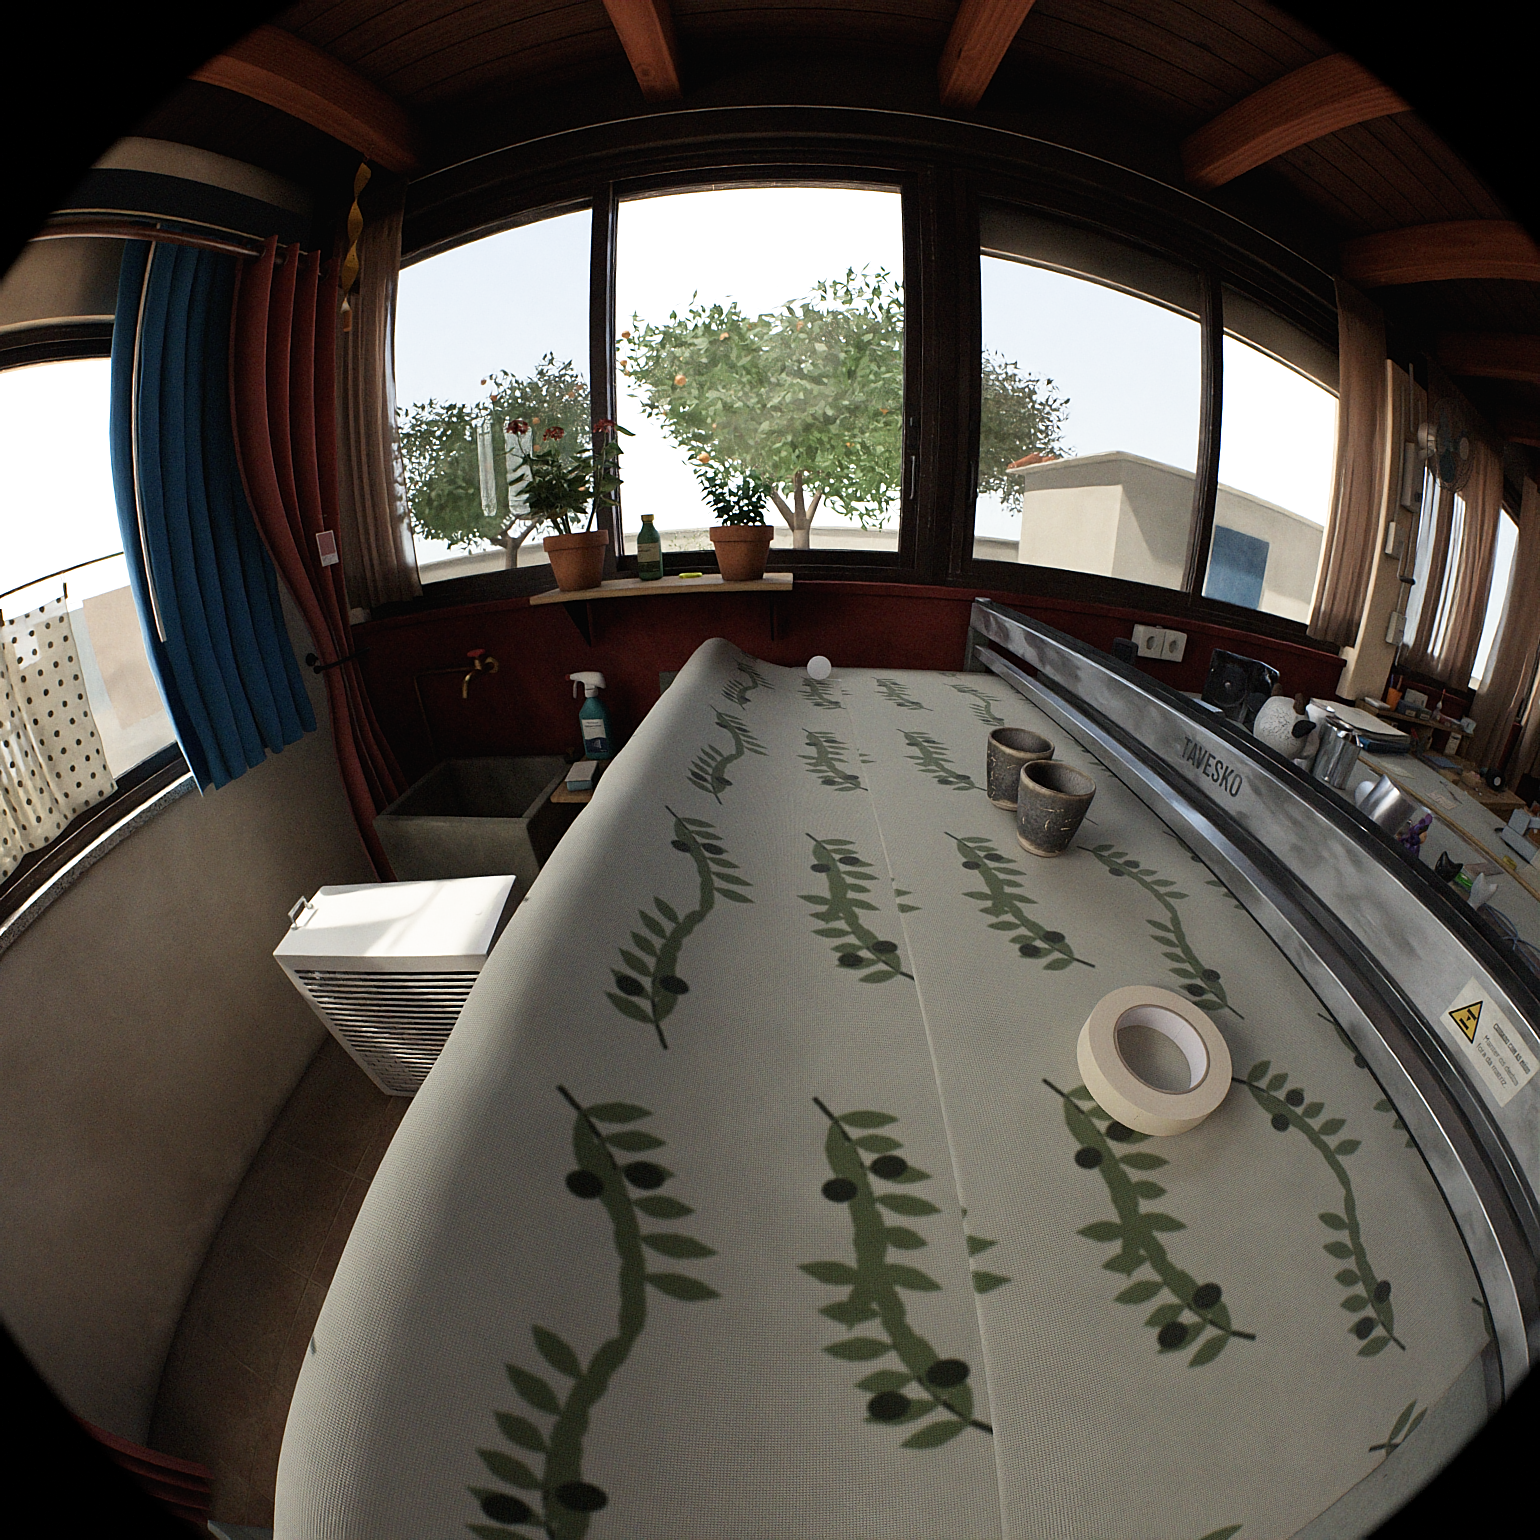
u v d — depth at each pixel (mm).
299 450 718
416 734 1394
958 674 1184
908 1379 150
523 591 1224
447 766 1388
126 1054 456
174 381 348
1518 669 867
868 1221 231
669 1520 78
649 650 1278
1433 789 704
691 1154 254
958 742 810
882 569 1201
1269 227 460
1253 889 367
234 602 705
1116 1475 75
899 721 888
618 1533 66
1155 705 524
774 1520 85
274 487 666
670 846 483
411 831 1098
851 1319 182
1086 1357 140
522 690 1329
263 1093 834
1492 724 1032
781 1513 88
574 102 452
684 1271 194
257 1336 351
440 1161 179
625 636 1258
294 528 785
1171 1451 75
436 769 1343
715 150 606
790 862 530
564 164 584
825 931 445
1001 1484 90
